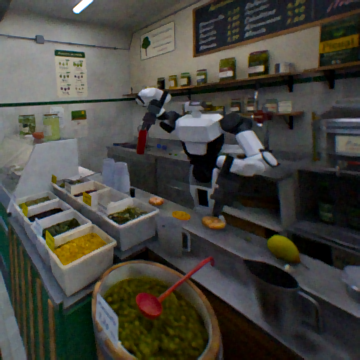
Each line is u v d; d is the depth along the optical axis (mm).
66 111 3126
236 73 2435
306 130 2046
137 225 1137
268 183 2293
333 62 1770
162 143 3304
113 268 982
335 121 1635
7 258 1734
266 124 2039
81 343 929
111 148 3359
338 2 1860
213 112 1618
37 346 1163
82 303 935
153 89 1475
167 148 2983
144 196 1483
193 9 2749
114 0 2699
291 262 873
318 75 1965
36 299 1132
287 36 2098
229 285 895
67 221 1312
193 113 1558
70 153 1888
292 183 1820
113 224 1090
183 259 1033
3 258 1887
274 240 883
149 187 2797
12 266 1555
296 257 855
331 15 1888
